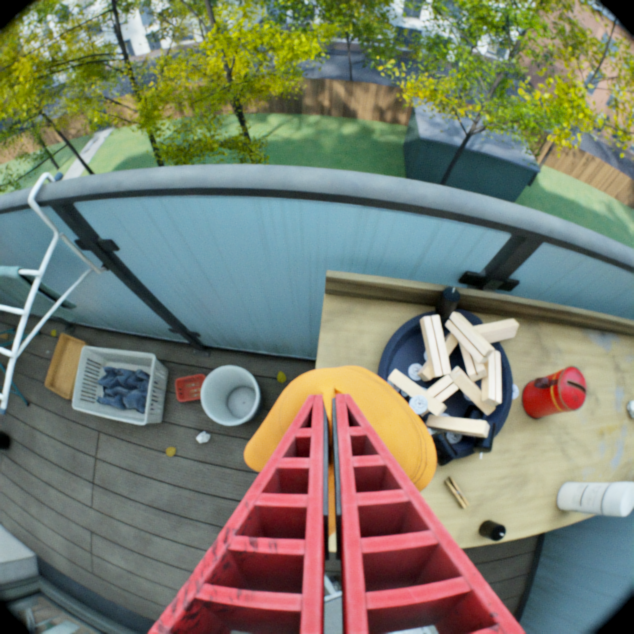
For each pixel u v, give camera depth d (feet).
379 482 0.209
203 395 3.671
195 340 4.327
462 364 1.850
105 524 3.616
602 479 1.474
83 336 4.827
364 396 0.403
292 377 4.642
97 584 3.095
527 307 1.802
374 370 1.845
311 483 0.188
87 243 1.984
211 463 4.144
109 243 2.016
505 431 1.685
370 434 0.235
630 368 1.797
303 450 0.244
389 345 1.765
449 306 1.719
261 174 1.384
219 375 3.881
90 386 4.199
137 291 2.786
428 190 1.360
